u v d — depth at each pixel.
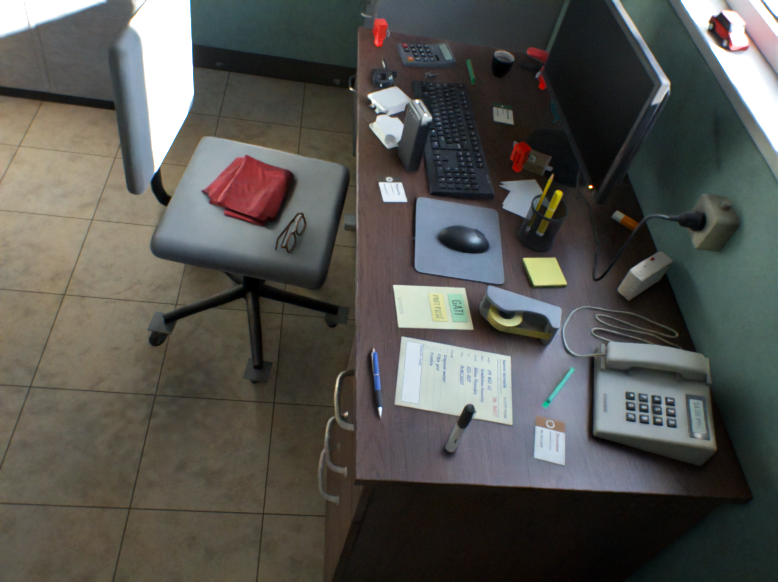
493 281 1.414
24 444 1.773
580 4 1.640
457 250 1.453
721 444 1.259
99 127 2.614
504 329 1.305
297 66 3.003
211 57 2.955
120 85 1.363
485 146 1.723
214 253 1.670
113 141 2.578
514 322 1.305
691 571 1.355
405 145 1.578
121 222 2.326
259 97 2.929
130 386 1.936
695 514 1.266
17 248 2.173
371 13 2.549
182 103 1.736
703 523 1.332
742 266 1.290
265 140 2.751
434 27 2.378
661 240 1.579
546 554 1.395
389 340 1.269
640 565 1.467
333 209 1.845
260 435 1.915
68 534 1.652
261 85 2.988
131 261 2.226
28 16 2.348
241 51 2.939
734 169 1.341
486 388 1.238
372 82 1.814
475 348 1.296
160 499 1.748
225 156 1.898
